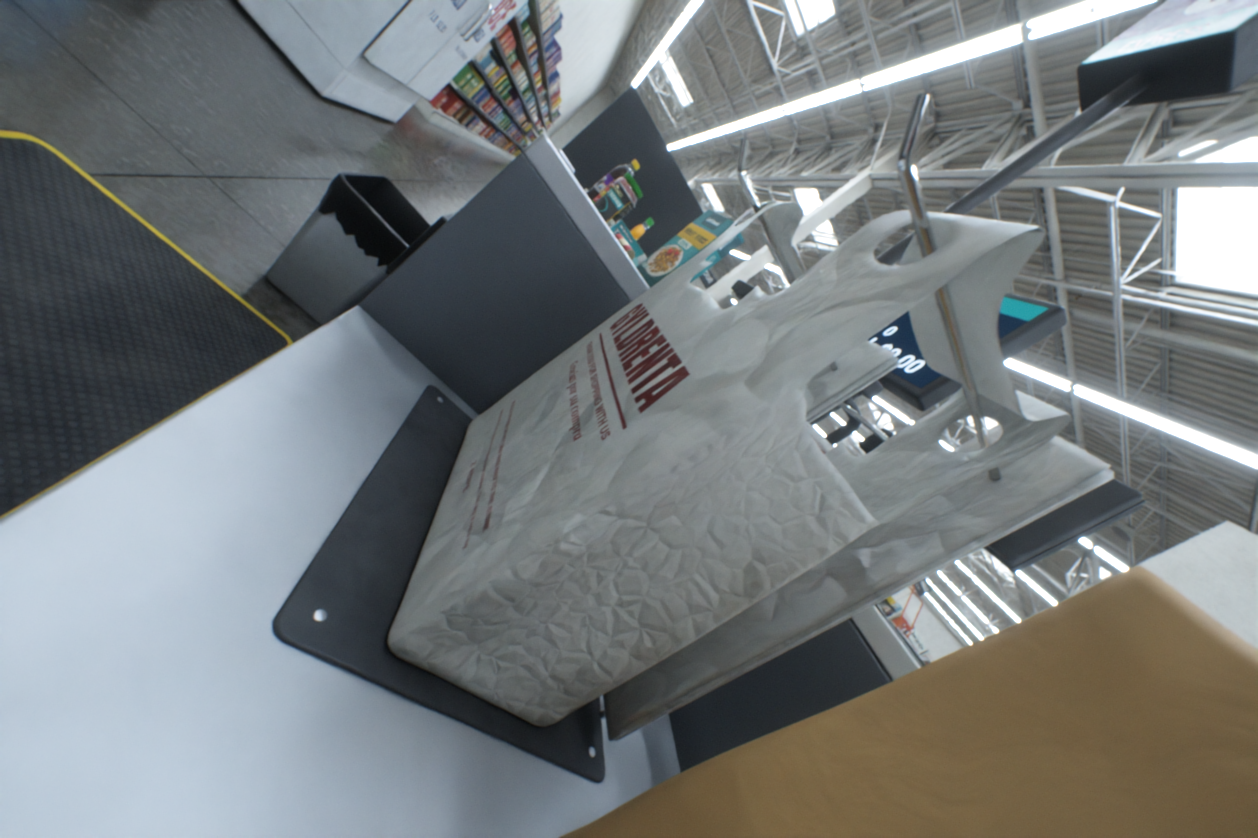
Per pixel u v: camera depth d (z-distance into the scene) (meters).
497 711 0.323
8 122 0.872
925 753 0.166
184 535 0.228
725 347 0.266
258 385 0.320
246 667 0.218
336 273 1.235
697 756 0.488
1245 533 2.183
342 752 0.231
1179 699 0.141
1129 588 0.163
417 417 0.456
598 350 0.406
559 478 0.284
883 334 0.886
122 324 0.816
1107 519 0.503
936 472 0.297
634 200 1.319
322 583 0.270
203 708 0.196
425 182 3.299
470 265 0.491
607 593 0.305
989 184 1.043
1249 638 1.961
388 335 0.510
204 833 0.175
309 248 1.195
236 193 1.341
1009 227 0.205
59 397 0.673
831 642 0.485
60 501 0.197
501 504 0.312
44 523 0.189
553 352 0.555
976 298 0.229
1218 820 0.122
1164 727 0.139
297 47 2.324
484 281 0.502
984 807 0.149
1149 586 0.161
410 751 0.259
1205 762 0.130
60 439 0.645
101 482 0.213
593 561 0.282
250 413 0.302
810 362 0.224
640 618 0.312
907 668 0.428
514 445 0.373
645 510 0.265
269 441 0.301
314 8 2.260
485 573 0.262
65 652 0.173
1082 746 0.147
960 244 0.211
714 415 0.237
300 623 0.246
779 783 0.180
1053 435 0.264
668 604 0.309
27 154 0.854
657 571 0.306
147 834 0.164
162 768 0.176
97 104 1.089
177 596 0.211
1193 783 0.129
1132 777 0.136
